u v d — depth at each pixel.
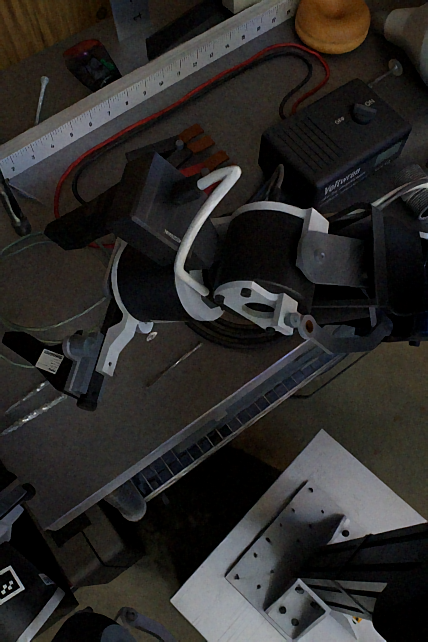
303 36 0.707
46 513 0.496
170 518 1.357
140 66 0.709
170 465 1.200
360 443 1.431
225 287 0.310
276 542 0.886
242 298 0.314
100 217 0.429
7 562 0.346
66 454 0.517
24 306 0.576
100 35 0.731
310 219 0.313
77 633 0.346
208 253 0.321
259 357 0.555
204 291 0.339
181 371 0.549
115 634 0.343
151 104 0.683
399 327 0.421
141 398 0.538
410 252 0.371
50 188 0.634
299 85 0.691
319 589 0.728
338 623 0.840
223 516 1.359
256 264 0.304
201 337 0.563
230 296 0.315
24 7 0.780
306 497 0.913
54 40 0.852
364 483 0.932
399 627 0.268
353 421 1.453
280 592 0.851
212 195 0.272
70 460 0.515
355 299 0.333
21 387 0.542
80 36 0.730
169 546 1.332
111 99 0.648
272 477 1.396
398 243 0.362
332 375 1.502
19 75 0.702
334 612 0.786
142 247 0.297
